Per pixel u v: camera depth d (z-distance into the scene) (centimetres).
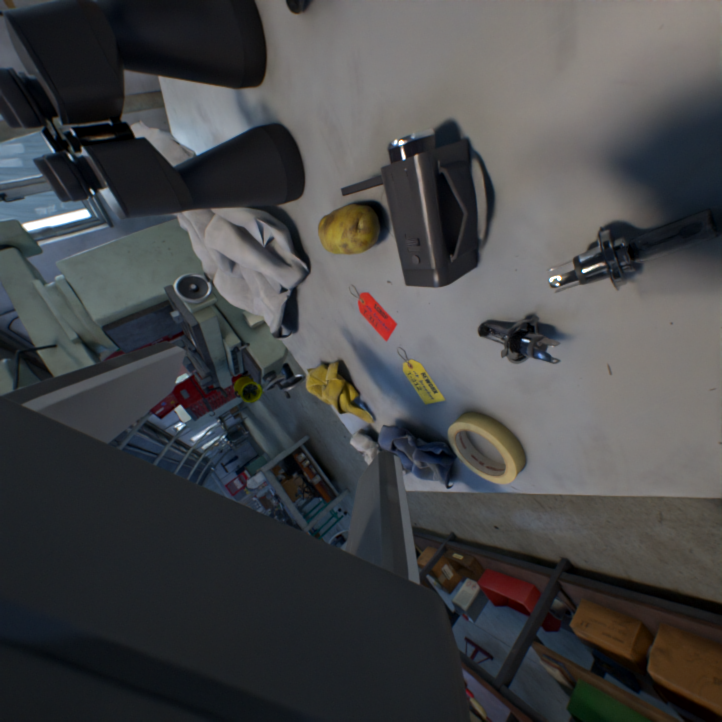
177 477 5.3
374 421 69.9
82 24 27.8
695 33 15.3
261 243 52.9
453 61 23.3
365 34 27.1
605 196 20.9
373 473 11.4
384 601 5.3
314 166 40.9
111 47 29.6
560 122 20.6
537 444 36.9
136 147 32.3
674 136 17.4
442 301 36.4
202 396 539.9
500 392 37.0
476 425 39.9
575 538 153.8
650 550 124.6
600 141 19.7
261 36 35.5
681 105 16.7
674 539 114.3
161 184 34.4
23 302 156.5
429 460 52.4
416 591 5.8
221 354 179.4
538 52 19.7
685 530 109.4
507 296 30.0
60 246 268.1
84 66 28.5
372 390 62.5
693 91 16.2
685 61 15.9
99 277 160.7
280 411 563.5
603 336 25.4
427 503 272.2
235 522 5.2
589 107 19.3
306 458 487.5
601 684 116.9
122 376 8.4
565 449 34.2
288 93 37.6
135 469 5.1
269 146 39.5
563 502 147.1
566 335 27.7
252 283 66.2
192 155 58.1
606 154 19.8
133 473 5.0
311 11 29.8
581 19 17.7
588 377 28.1
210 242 58.6
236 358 182.5
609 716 112.1
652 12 15.9
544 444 36.1
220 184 38.2
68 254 278.2
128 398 9.3
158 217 304.6
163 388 11.2
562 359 29.1
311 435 475.6
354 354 60.2
